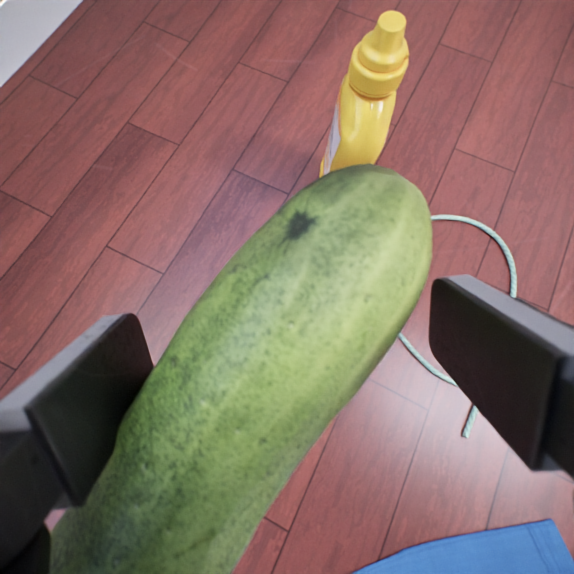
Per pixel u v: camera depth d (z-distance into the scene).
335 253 0.064
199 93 0.384
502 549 0.254
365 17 0.419
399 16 0.190
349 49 0.404
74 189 0.346
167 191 0.346
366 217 0.066
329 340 0.063
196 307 0.072
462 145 0.364
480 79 0.391
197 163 0.356
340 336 0.064
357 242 0.064
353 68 0.209
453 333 0.071
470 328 0.064
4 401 0.051
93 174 0.351
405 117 0.375
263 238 0.071
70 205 0.340
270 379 0.061
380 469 0.271
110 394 0.068
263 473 0.064
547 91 0.385
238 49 0.403
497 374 0.057
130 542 0.059
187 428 0.061
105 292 0.314
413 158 0.359
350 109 0.226
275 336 0.061
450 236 0.332
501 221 0.337
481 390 0.063
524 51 0.402
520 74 0.392
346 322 0.063
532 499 0.266
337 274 0.063
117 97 0.381
